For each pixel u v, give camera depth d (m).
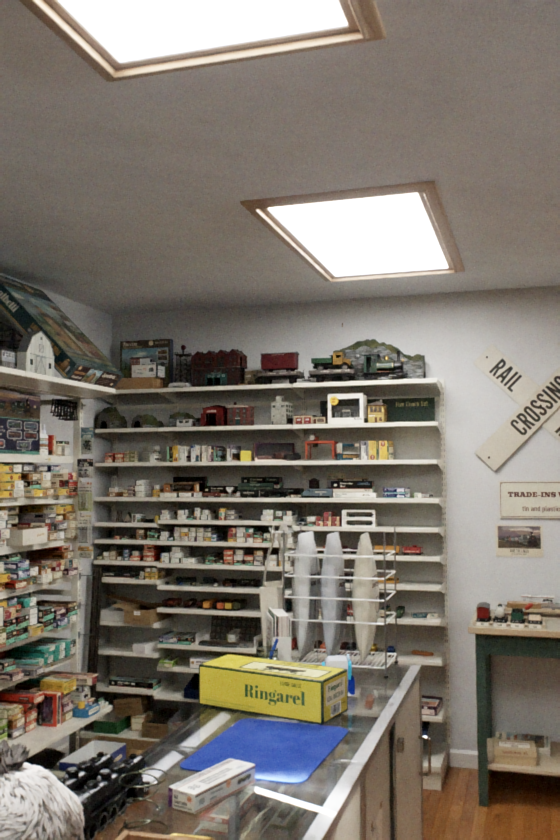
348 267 4.111
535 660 4.460
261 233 3.531
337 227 3.438
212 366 4.911
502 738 4.312
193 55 2.007
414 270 4.168
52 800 0.816
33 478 3.932
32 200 3.091
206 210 3.218
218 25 1.881
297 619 2.768
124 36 1.927
